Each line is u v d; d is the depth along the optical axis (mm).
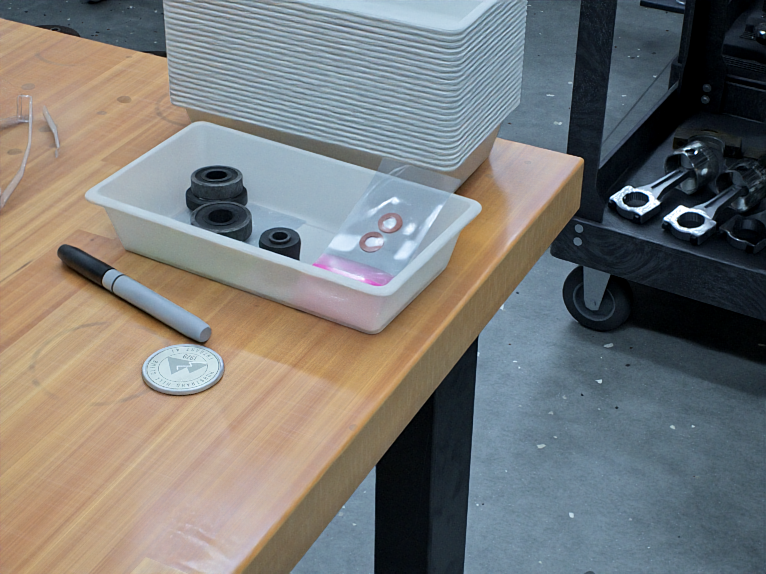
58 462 768
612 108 3284
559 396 2384
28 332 867
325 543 2084
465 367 1085
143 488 752
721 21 2771
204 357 844
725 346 2510
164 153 974
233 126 1031
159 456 774
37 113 1111
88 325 875
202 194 970
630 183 2625
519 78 1029
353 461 801
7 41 1222
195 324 855
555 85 3380
